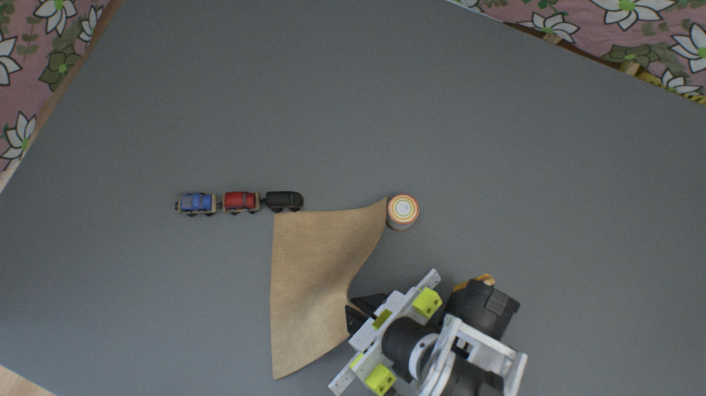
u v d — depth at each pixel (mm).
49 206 956
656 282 911
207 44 1026
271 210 949
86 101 1002
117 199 957
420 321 695
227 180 963
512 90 996
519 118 983
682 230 931
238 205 904
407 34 1025
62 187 964
